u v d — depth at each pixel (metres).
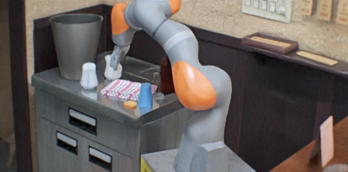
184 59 2.526
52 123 3.241
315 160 1.957
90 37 3.127
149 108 2.888
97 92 3.044
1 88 4.200
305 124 2.961
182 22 3.302
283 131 3.052
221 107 2.568
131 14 2.812
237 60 3.123
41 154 3.380
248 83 3.118
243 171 2.665
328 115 2.864
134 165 2.911
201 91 2.461
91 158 3.120
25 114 3.401
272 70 3.008
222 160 2.556
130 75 3.284
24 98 3.370
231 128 3.253
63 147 3.229
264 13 2.957
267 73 3.031
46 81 3.160
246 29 3.055
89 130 3.069
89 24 3.094
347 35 2.714
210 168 2.544
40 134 3.338
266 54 2.838
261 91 3.080
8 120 4.290
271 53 2.819
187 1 3.246
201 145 2.558
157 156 2.766
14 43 3.308
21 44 3.268
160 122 2.943
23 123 3.436
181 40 2.569
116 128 2.927
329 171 1.580
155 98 3.004
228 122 3.260
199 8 3.208
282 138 3.066
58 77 3.213
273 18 2.932
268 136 3.118
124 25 3.007
